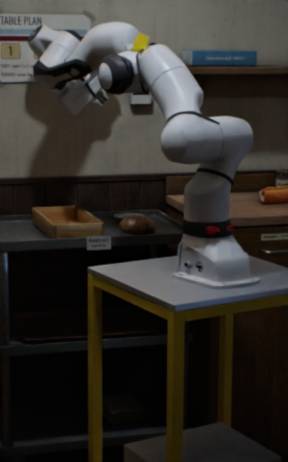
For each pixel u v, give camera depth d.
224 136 2.317
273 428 3.026
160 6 3.148
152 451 2.505
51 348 2.795
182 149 2.261
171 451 2.207
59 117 3.130
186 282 2.334
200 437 2.595
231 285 2.279
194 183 2.352
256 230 2.884
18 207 3.149
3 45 3.036
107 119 3.173
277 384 3.000
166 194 3.261
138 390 3.321
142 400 3.246
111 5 3.106
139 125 3.205
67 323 3.043
